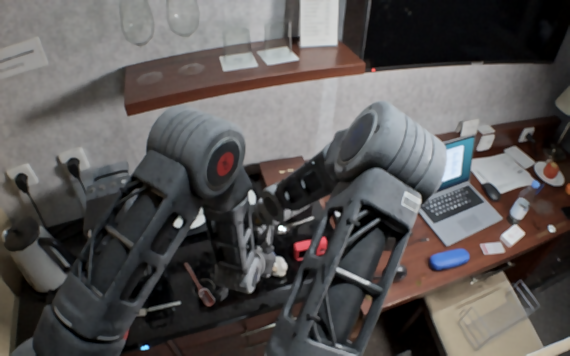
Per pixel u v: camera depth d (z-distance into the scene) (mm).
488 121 1562
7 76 744
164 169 399
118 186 939
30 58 741
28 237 841
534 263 1652
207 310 974
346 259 351
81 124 940
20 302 952
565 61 1413
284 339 344
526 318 1338
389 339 1813
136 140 1052
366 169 350
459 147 1341
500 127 1574
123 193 408
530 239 1294
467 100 1411
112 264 385
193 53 900
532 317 1874
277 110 1158
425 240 1275
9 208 1031
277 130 1220
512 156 1622
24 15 666
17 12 653
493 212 1361
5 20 652
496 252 1246
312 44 916
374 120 356
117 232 394
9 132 857
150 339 910
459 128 1497
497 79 1370
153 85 788
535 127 1637
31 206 1063
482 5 941
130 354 968
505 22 1013
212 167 412
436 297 1446
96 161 1049
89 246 394
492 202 1419
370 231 354
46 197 1065
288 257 1094
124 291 396
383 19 897
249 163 1287
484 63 1127
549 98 1586
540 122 1640
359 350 347
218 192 451
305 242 1054
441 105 1385
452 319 1380
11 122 840
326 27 892
